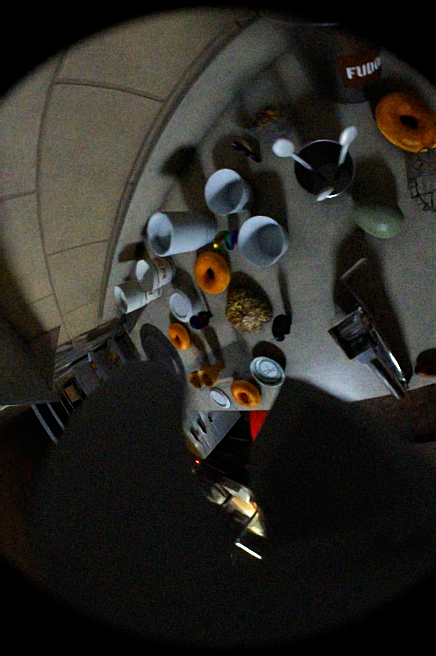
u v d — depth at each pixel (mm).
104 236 439
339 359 342
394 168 146
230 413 2214
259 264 304
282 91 160
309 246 290
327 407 52
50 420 4211
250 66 131
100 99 113
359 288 267
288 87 150
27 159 118
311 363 388
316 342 361
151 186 359
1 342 264
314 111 161
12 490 868
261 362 467
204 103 199
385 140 130
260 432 93
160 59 87
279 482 62
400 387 239
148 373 51
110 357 1232
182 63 107
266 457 76
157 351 801
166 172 342
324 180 213
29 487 1243
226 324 497
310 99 149
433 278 177
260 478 73
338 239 255
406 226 177
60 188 217
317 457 51
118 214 400
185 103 185
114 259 547
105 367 1411
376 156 153
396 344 255
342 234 247
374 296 255
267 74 146
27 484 1250
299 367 413
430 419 844
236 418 2278
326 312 323
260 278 379
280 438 70
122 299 569
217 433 2022
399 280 217
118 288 541
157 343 781
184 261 490
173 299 526
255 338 458
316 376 393
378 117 103
